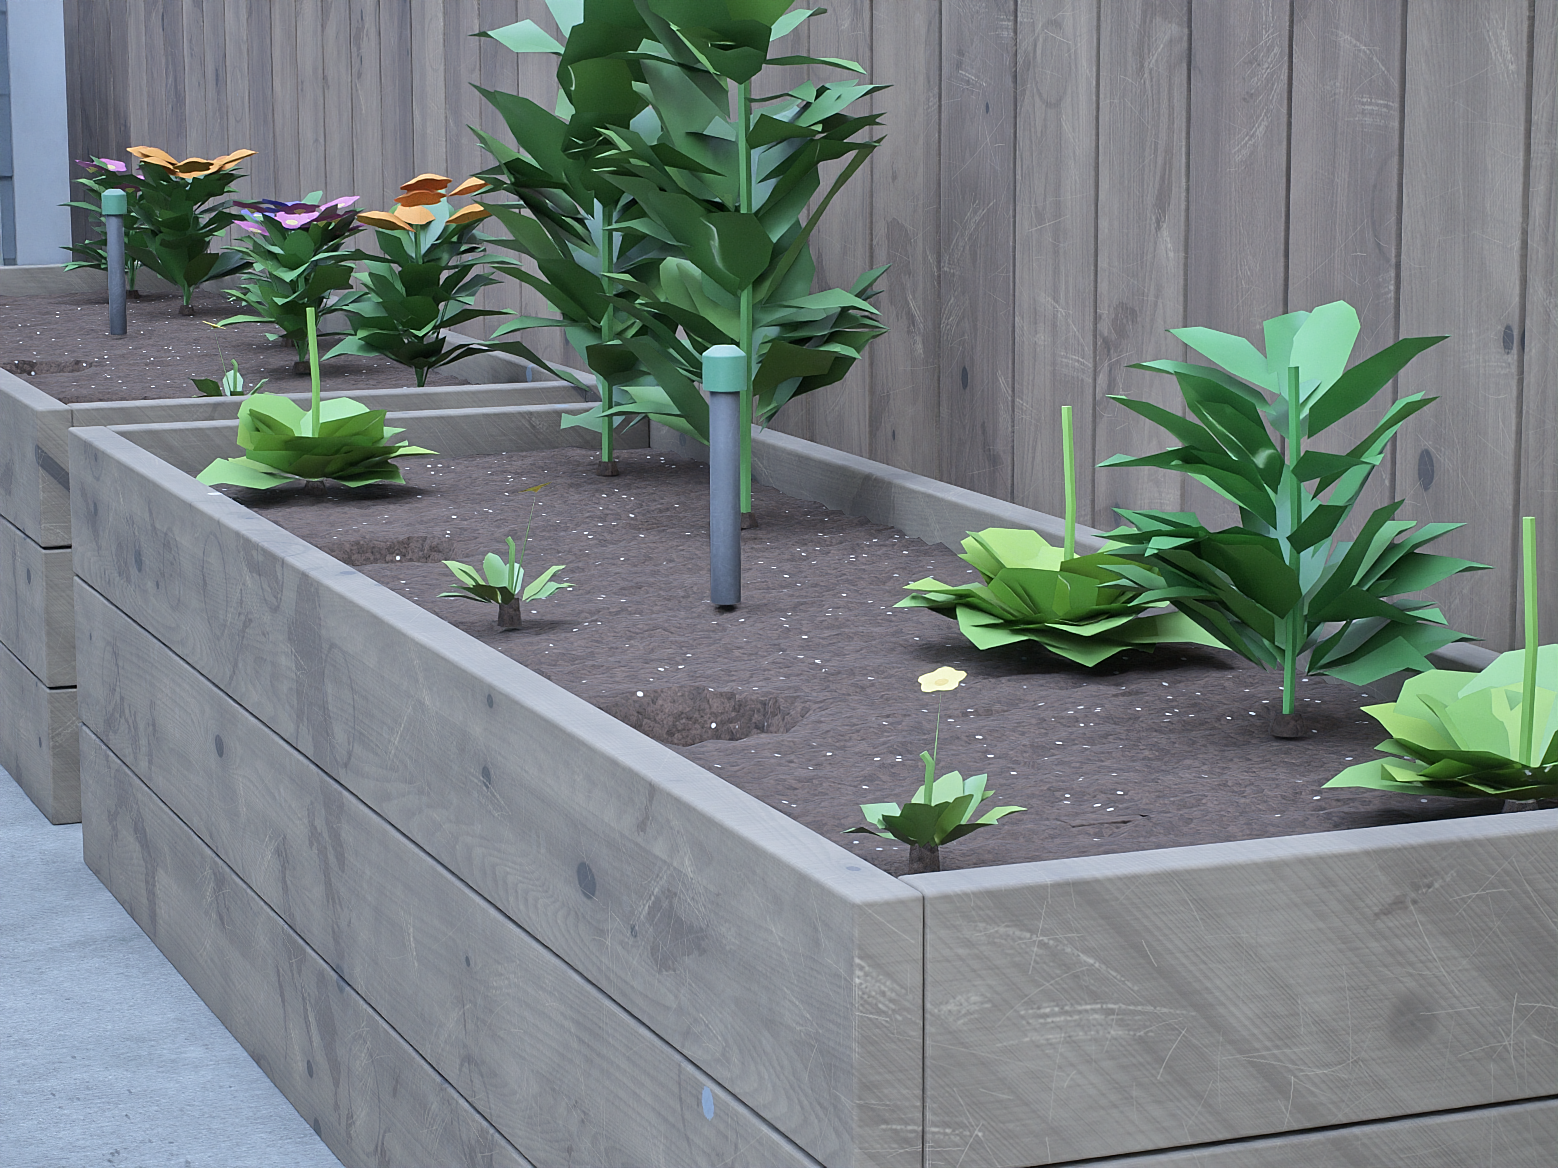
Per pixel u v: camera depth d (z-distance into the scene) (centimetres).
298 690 255.0
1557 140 218.3
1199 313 262.3
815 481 311.7
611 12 313.4
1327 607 207.4
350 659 240.7
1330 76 242.8
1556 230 219.1
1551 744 184.9
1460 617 232.0
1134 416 273.1
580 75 314.7
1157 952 166.3
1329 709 222.9
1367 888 170.0
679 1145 184.3
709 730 227.5
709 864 177.4
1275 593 208.3
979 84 295.1
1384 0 235.8
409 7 451.2
